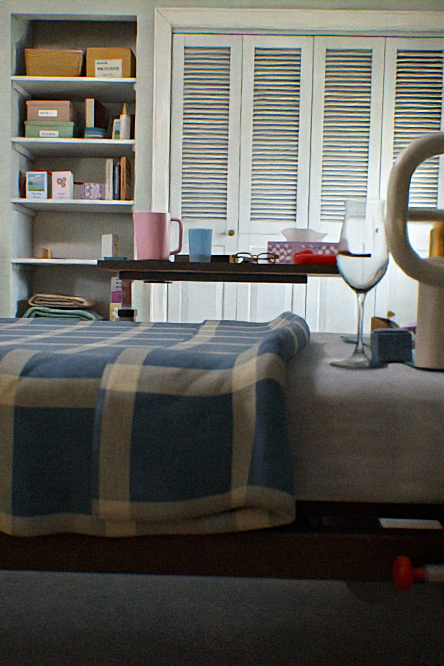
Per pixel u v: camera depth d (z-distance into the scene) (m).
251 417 0.737
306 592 1.468
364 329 3.516
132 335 1.295
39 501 0.750
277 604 1.408
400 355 0.935
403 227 0.704
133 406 0.736
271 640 1.263
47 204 3.554
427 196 3.464
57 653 1.201
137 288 3.499
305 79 3.433
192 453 0.743
